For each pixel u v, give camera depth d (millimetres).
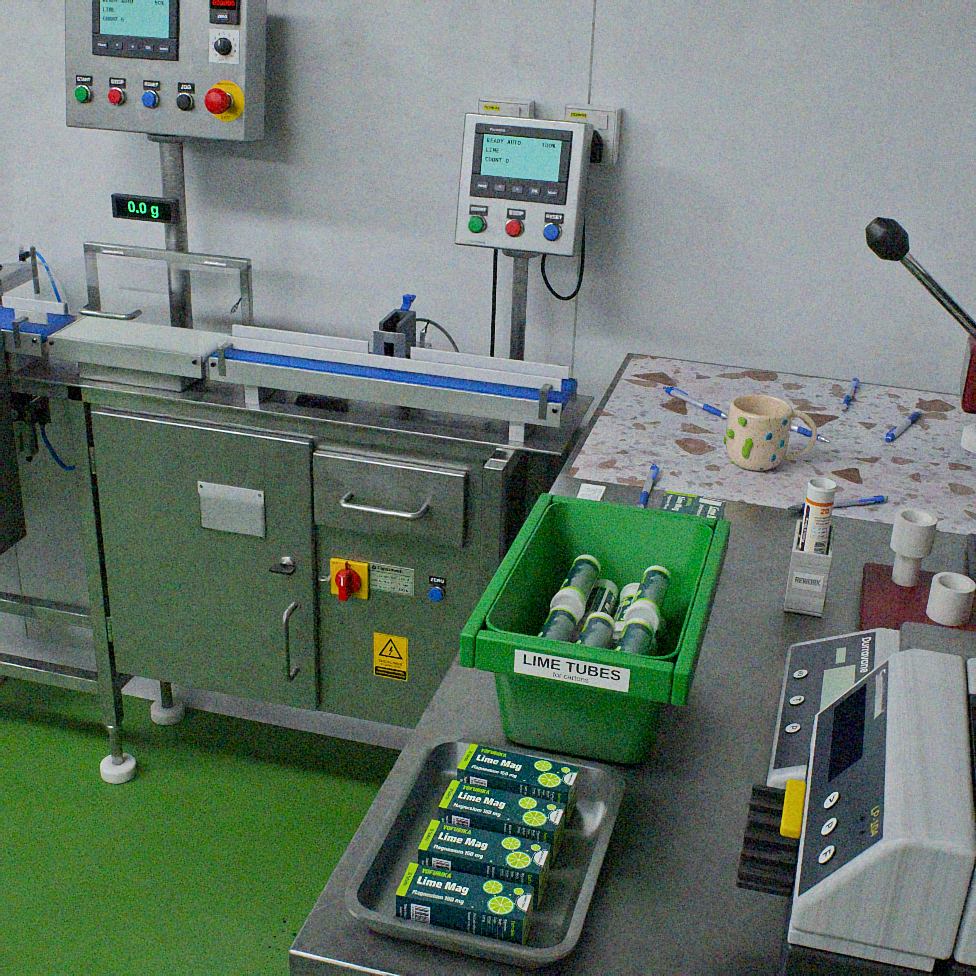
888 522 1697
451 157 2235
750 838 1007
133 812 2496
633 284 2240
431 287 2338
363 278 2365
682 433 1932
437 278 2328
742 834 1150
